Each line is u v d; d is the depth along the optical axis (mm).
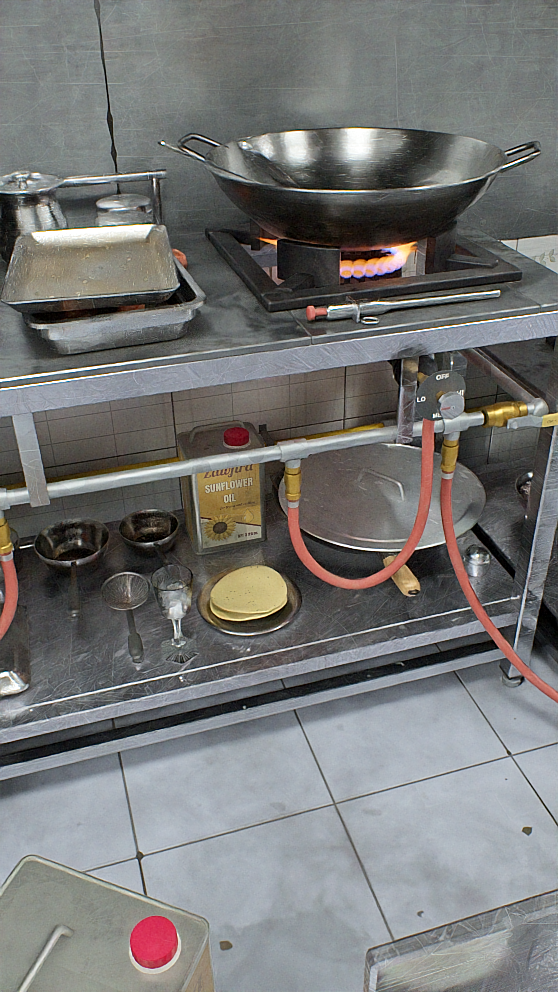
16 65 1371
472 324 1175
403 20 1505
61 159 1464
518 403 1301
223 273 1337
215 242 1432
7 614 1218
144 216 1342
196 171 1538
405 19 1505
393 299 1224
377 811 1416
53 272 1176
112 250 1256
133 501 1872
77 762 1513
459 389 1165
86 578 1633
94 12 1364
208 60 1448
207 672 1415
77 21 1363
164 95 1457
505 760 1498
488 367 1431
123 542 1729
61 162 1466
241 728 1571
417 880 1309
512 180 1727
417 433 1265
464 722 1573
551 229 1813
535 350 1628
